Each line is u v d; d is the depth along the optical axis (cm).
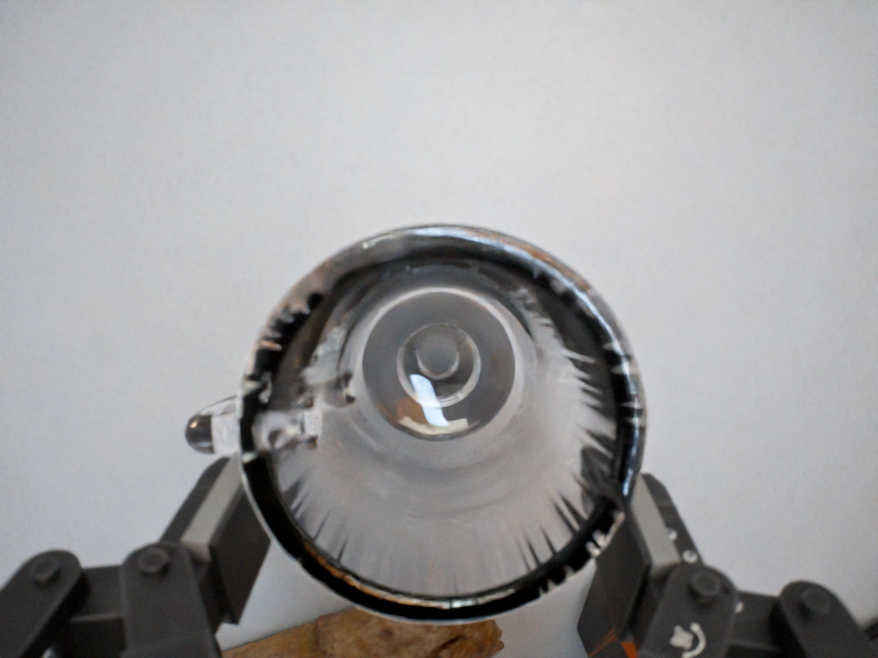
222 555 8.5
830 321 23.5
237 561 9.2
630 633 8.8
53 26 22.3
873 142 23.1
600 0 22.6
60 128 22.6
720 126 23.0
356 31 22.6
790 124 23.0
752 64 22.8
